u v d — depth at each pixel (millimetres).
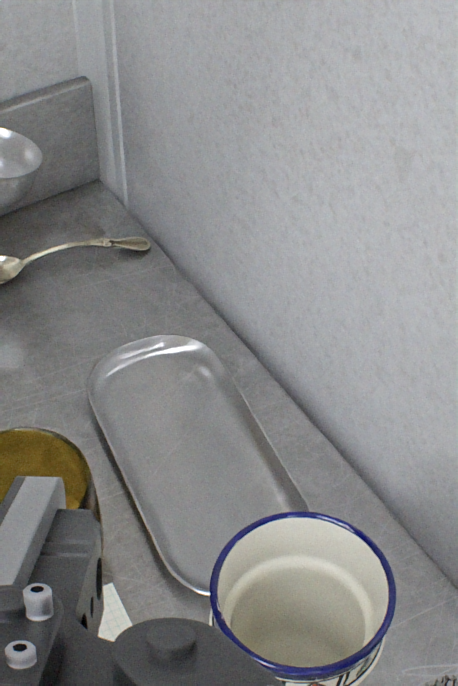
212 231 682
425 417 526
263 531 423
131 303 684
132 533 548
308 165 528
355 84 457
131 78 700
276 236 598
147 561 535
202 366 637
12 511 122
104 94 747
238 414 607
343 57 456
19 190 638
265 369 643
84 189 779
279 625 489
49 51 697
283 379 677
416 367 514
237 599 435
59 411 612
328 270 557
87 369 638
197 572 528
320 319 591
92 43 711
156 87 666
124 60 697
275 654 488
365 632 422
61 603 97
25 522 119
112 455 588
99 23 698
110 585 522
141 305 683
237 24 531
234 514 557
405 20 402
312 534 431
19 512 122
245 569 434
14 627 92
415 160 440
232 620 438
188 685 83
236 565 422
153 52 647
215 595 393
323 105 490
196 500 563
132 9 648
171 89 646
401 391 538
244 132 579
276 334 657
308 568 447
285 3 479
